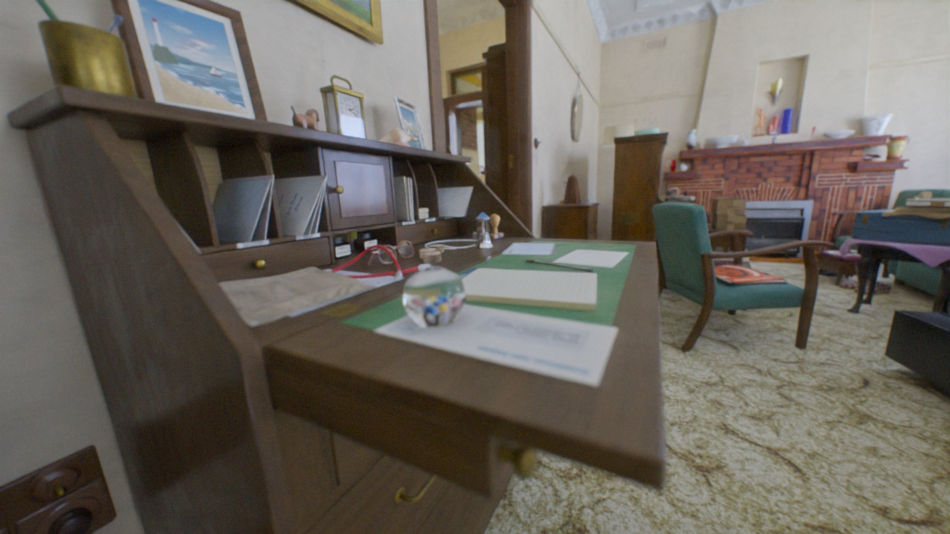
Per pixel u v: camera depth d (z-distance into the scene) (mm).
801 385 1482
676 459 1099
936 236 1956
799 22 3640
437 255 674
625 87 4587
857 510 908
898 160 3381
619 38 4498
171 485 453
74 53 379
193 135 509
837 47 3548
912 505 917
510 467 957
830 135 3609
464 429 220
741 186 4074
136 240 346
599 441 180
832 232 3518
